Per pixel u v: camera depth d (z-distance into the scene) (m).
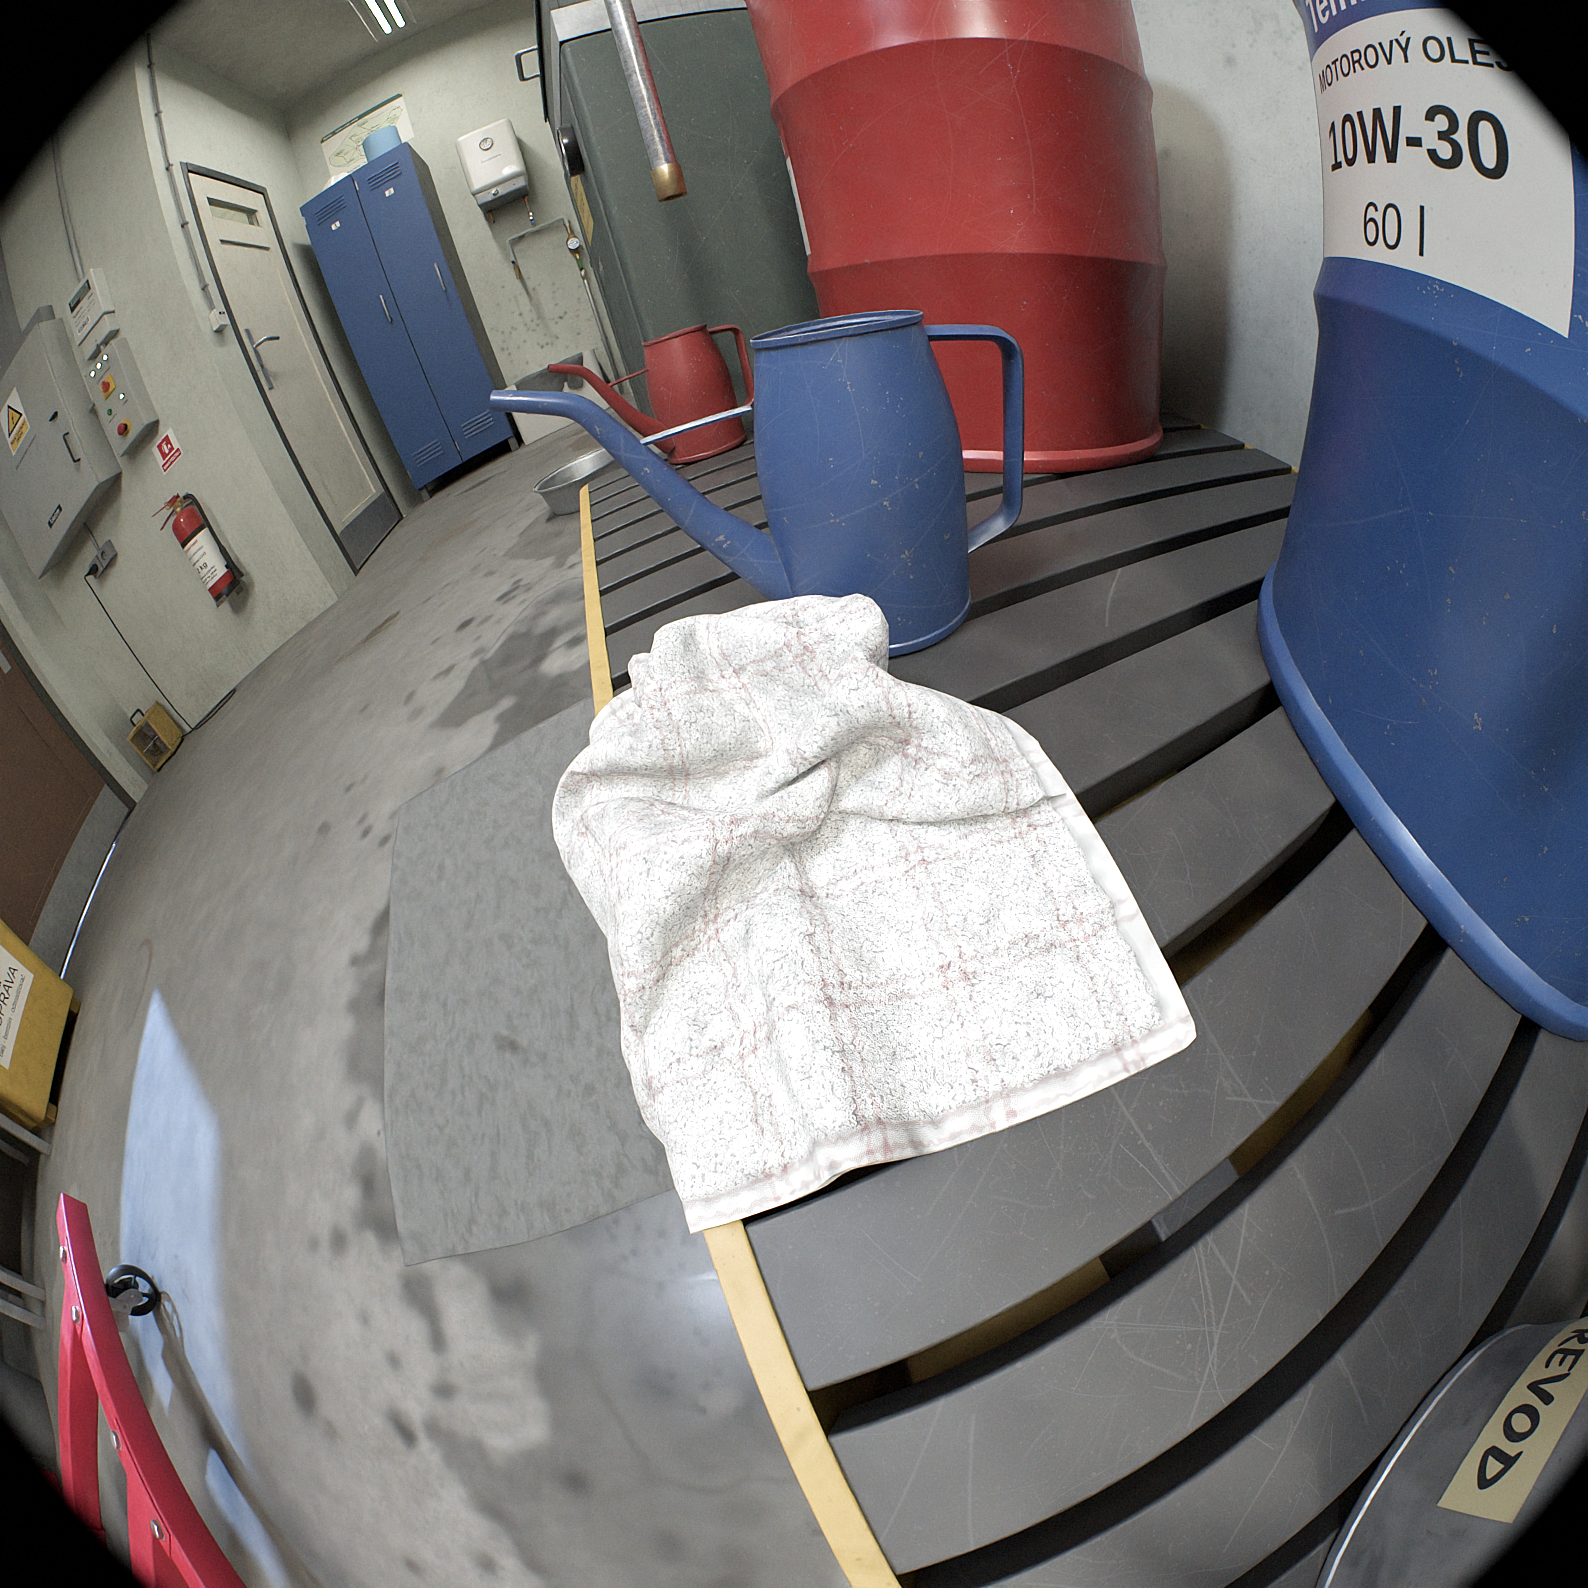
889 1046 0.169
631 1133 0.310
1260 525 0.341
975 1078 0.162
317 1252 0.257
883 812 0.224
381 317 1.492
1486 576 0.082
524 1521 0.138
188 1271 0.214
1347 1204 0.098
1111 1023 0.160
